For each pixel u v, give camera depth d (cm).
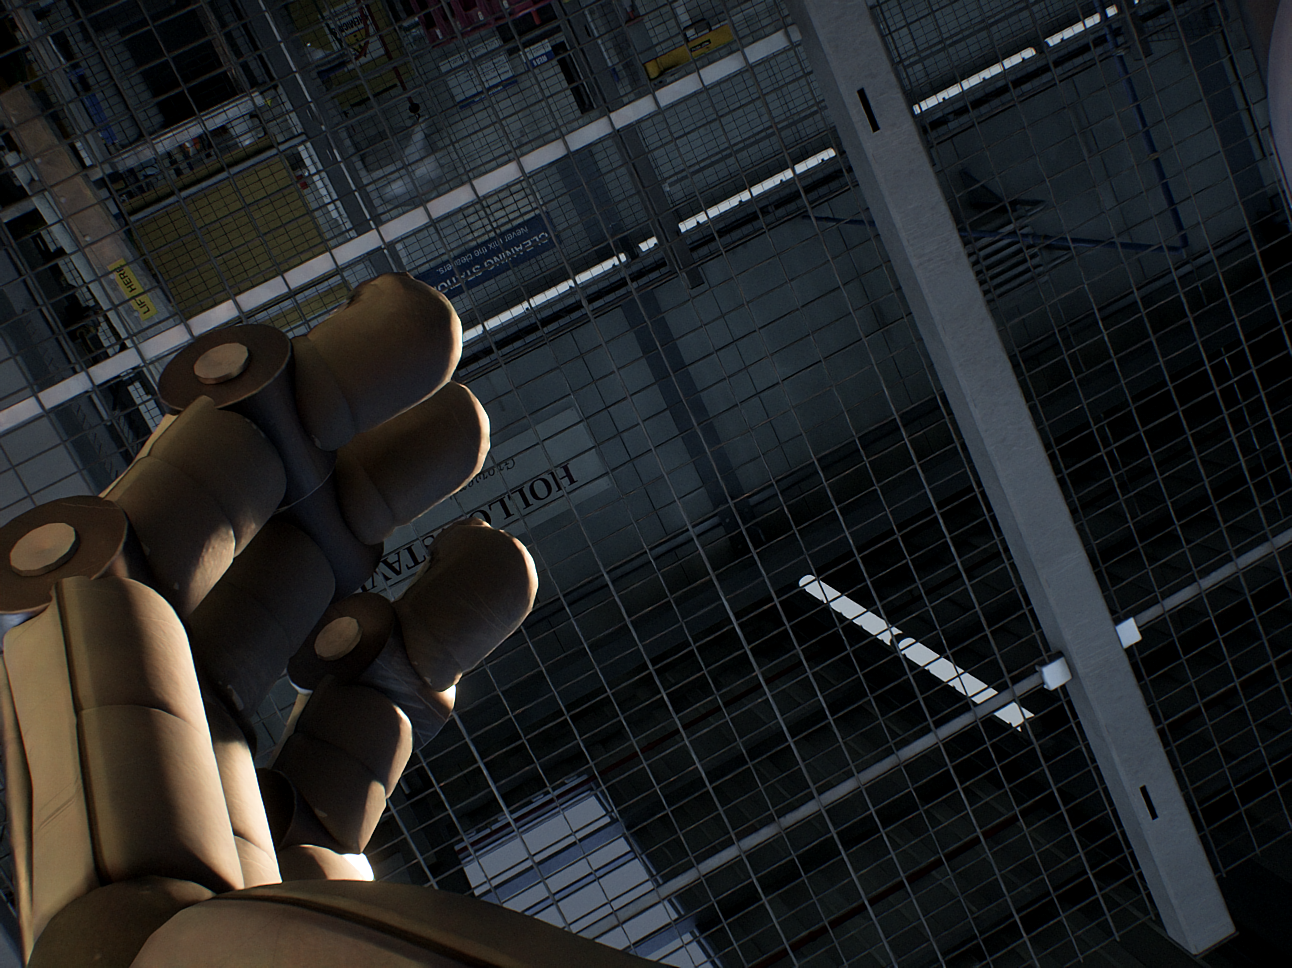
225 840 11.2
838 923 816.7
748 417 1218.3
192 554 13.6
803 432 182.1
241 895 9.9
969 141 1223.6
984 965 785.2
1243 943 699.6
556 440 1184.4
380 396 14.8
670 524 1217.7
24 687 12.3
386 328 14.8
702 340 1199.2
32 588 12.8
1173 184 1271.1
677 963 923.9
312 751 15.8
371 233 167.3
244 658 15.0
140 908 10.3
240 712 15.1
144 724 11.6
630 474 1203.4
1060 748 835.5
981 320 182.4
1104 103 1245.1
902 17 1194.2
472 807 1164.4
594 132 171.2
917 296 182.4
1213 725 882.3
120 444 600.0
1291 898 665.9
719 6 683.6
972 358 182.9
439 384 15.2
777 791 1015.6
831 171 1163.0
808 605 1125.5
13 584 12.9
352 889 9.5
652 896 188.0
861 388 1236.5
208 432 14.0
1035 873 832.4
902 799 929.2
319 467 14.9
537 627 1206.1
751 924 898.5
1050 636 196.2
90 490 164.3
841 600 1066.2
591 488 1197.2
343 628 16.7
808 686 1125.3
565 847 1034.1
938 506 1269.2
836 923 816.5
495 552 16.9
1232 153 1276.9
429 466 16.2
